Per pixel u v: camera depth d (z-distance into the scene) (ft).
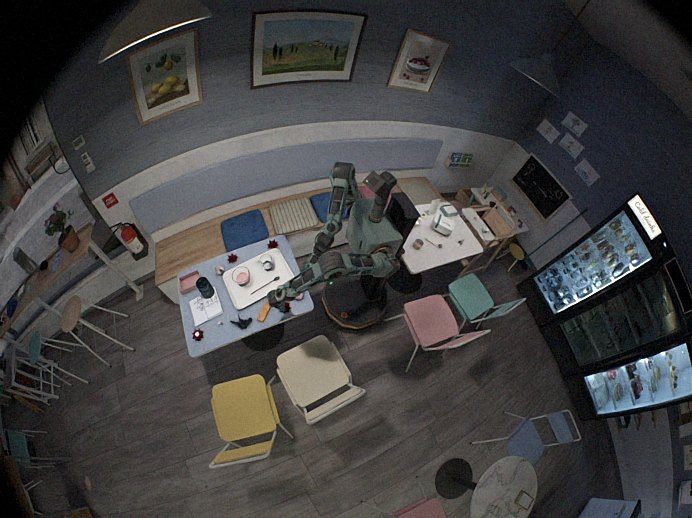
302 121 4.556
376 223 3.917
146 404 4.556
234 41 1.865
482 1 2.026
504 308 5.962
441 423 6.797
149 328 5.291
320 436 5.828
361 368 6.795
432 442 6.517
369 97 4.637
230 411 4.162
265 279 4.428
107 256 4.005
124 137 2.029
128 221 3.703
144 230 4.153
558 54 3.576
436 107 5.627
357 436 6.078
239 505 4.484
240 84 2.862
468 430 6.921
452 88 5.015
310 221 6.216
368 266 3.498
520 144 8.210
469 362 7.791
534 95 5.695
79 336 4.044
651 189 4.240
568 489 6.942
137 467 3.735
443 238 6.109
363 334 7.177
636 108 3.024
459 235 6.340
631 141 4.016
